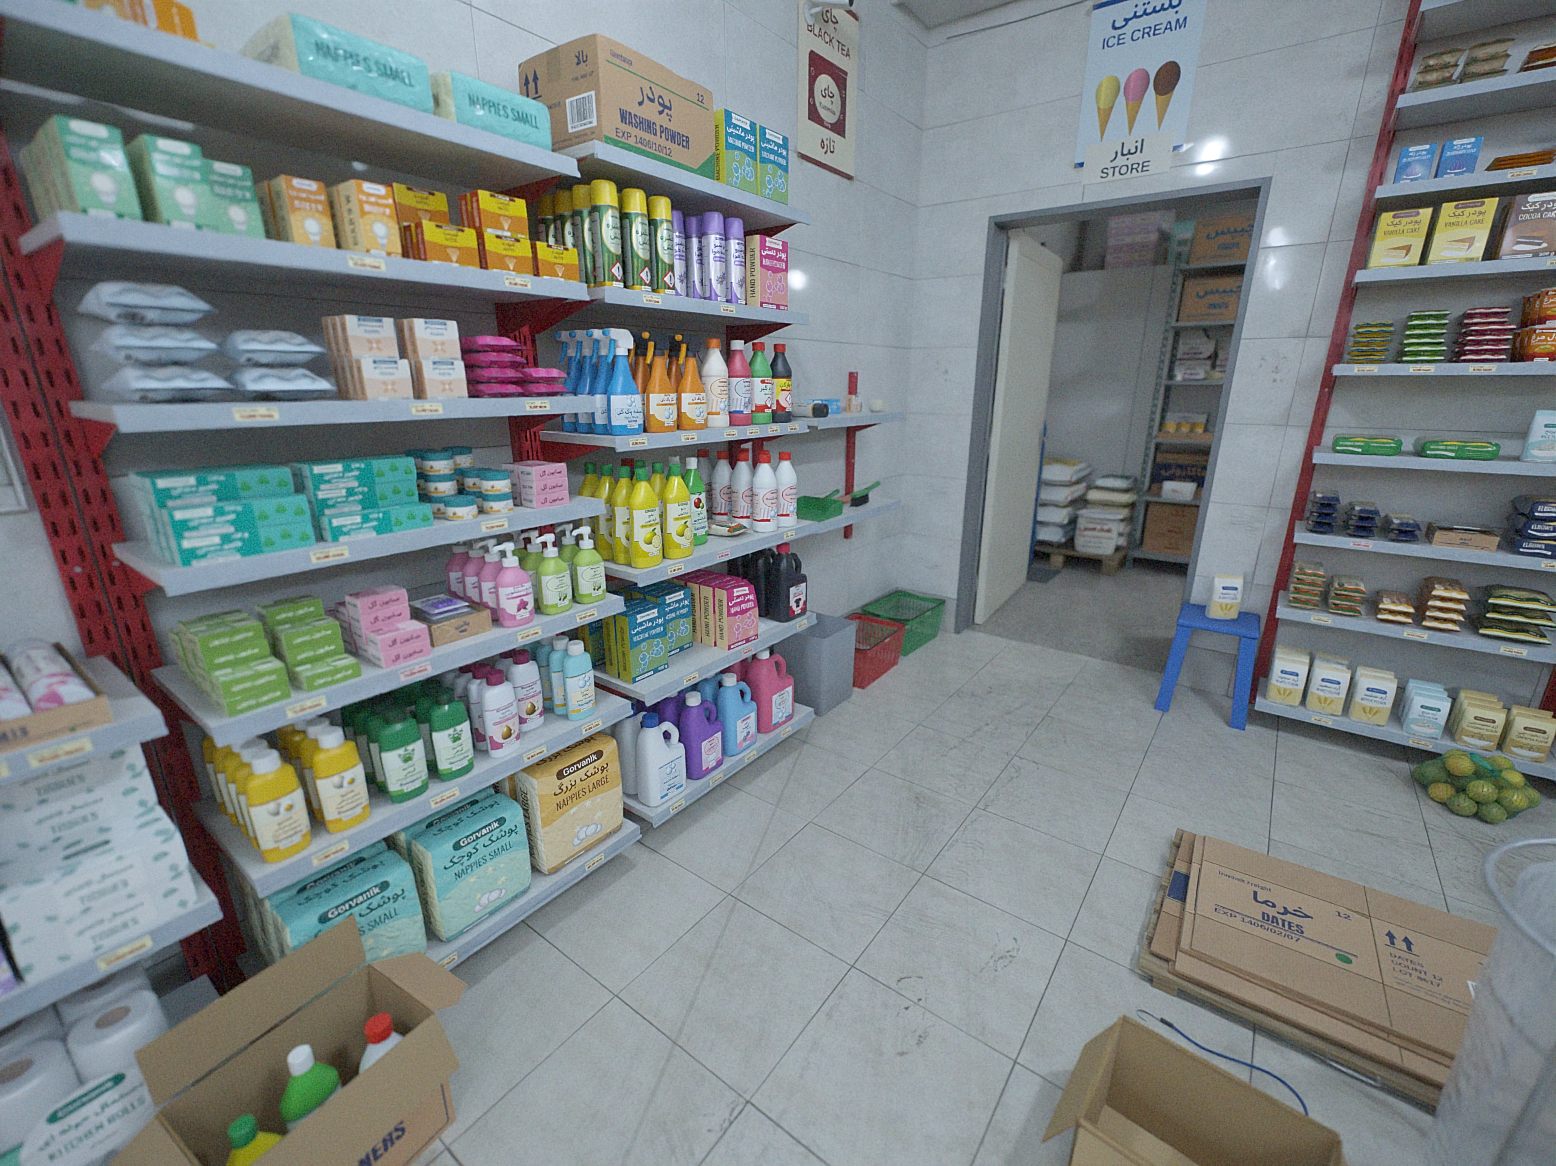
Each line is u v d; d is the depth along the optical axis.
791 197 2.597
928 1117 1.320
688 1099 1.352
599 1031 1.491
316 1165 1.044
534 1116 1.320
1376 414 2.556
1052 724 2.821
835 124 2.728
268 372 1.160
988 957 1.684
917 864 2.004
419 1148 1.249
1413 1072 1.346
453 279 1.304
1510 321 2.302
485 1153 1.258
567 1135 1.287
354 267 1.169
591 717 1.742
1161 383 4.725
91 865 1.012
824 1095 1.359
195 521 1.076
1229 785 2.402
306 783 1.302
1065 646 3.646
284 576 1.474
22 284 1.106
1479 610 2.516
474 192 1.344
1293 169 2.534
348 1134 1.084
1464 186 2.074
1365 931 1.644
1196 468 4.867
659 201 1.704
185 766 1.392
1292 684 2.661
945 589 3.800
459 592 1.622
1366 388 2.555
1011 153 3.084
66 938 1.002
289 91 1.058
